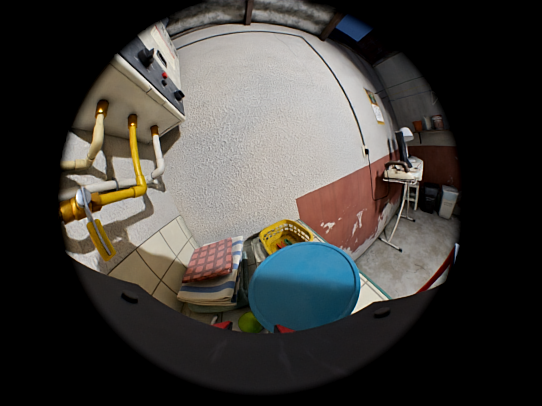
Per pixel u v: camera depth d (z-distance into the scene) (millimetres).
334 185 476
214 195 396
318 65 305
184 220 393
